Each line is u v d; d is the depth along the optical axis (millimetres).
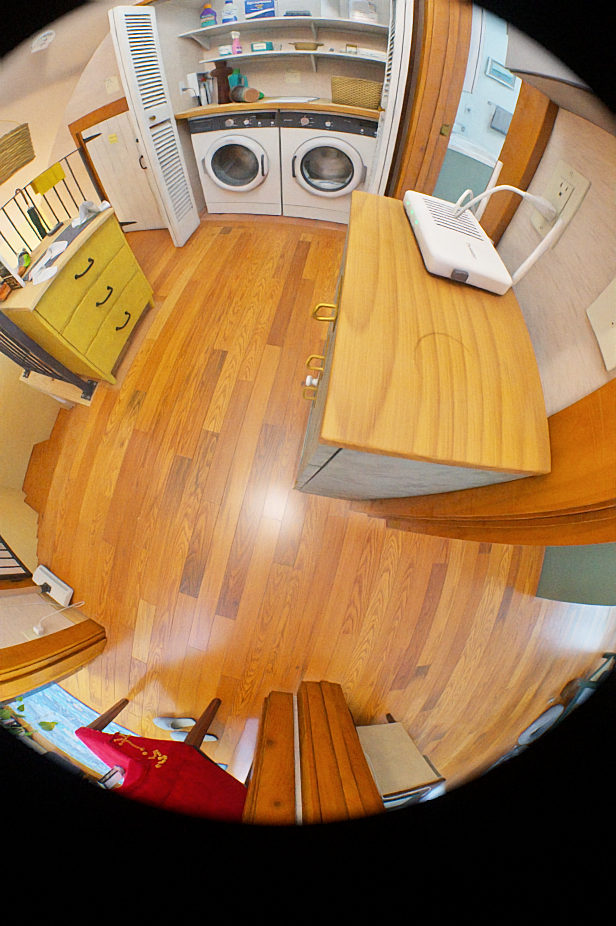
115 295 1023
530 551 763
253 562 875
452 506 313
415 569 826
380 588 807
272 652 708
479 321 214
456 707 411
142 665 636
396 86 475
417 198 260
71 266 723
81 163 1102
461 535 441
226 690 609
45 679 239
